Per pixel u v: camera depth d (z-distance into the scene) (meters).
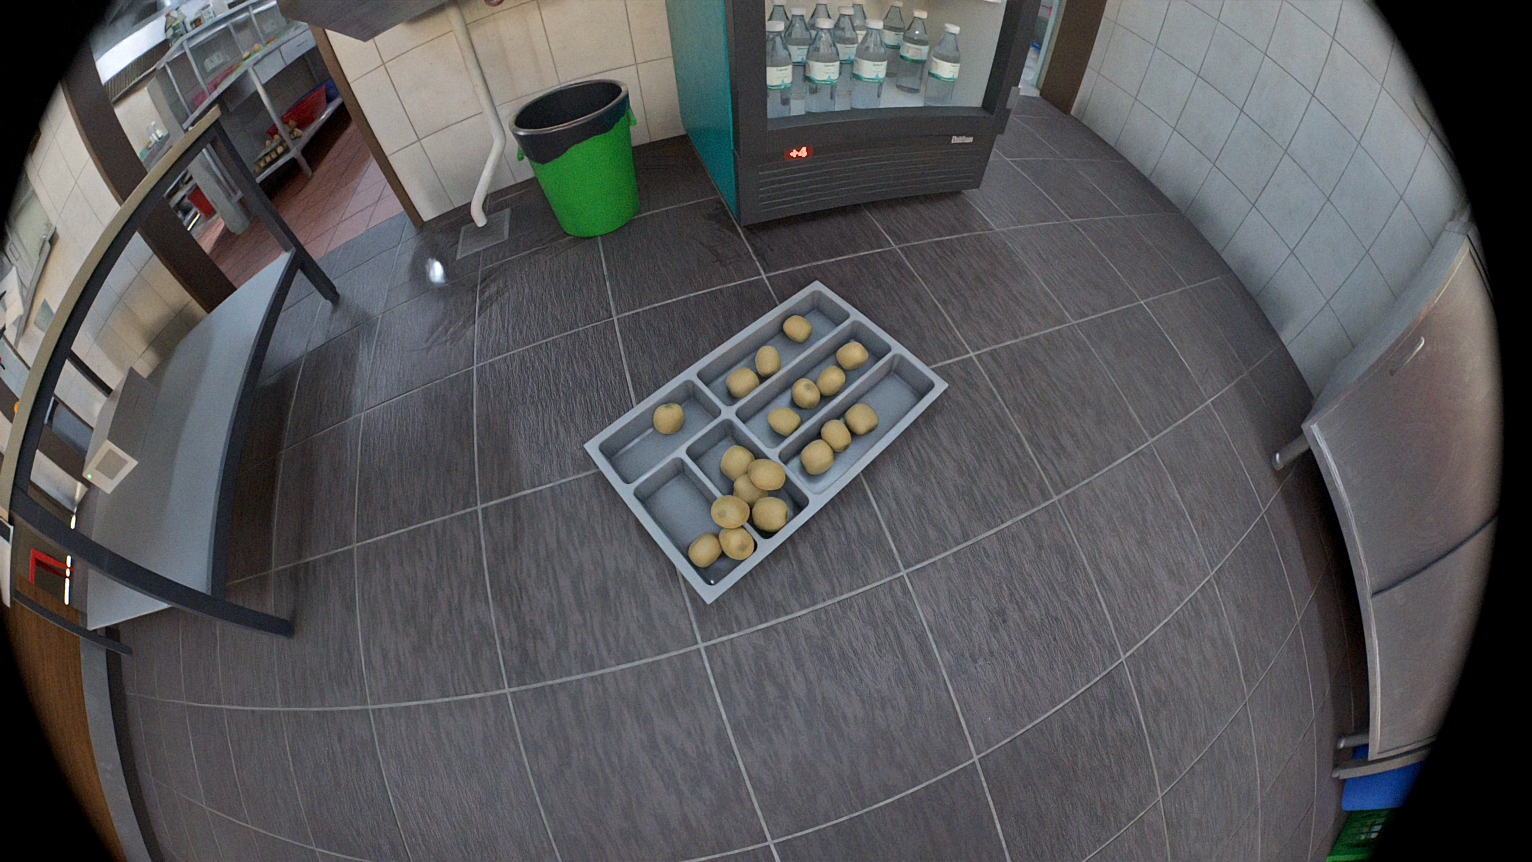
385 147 0.859
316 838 0.373
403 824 0.432
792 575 0.631
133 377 0.511
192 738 0.387
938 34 0.775
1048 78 1.336
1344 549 0.474
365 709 0.523
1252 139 0.636
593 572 0.643
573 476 0.716
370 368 0.856
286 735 0.470
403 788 0.465
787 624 0.600
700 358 0.807
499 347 0.848
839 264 0.904
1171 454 0.671
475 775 0.492
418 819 0.442
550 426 0.758
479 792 0.479
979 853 0.413
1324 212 0.470
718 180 0.955
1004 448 0.702
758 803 0.484
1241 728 0.391
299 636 0.572
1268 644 0.452
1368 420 0.311
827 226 0.962
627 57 0.935
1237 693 0.429
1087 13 0.955
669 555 0.600
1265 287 0.817
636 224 0.996
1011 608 0.583
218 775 0.365
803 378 0.775
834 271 0.895
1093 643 0.540
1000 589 0.598
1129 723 0.466
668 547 0.605
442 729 0.523
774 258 0.917
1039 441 0.704
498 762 0.505
